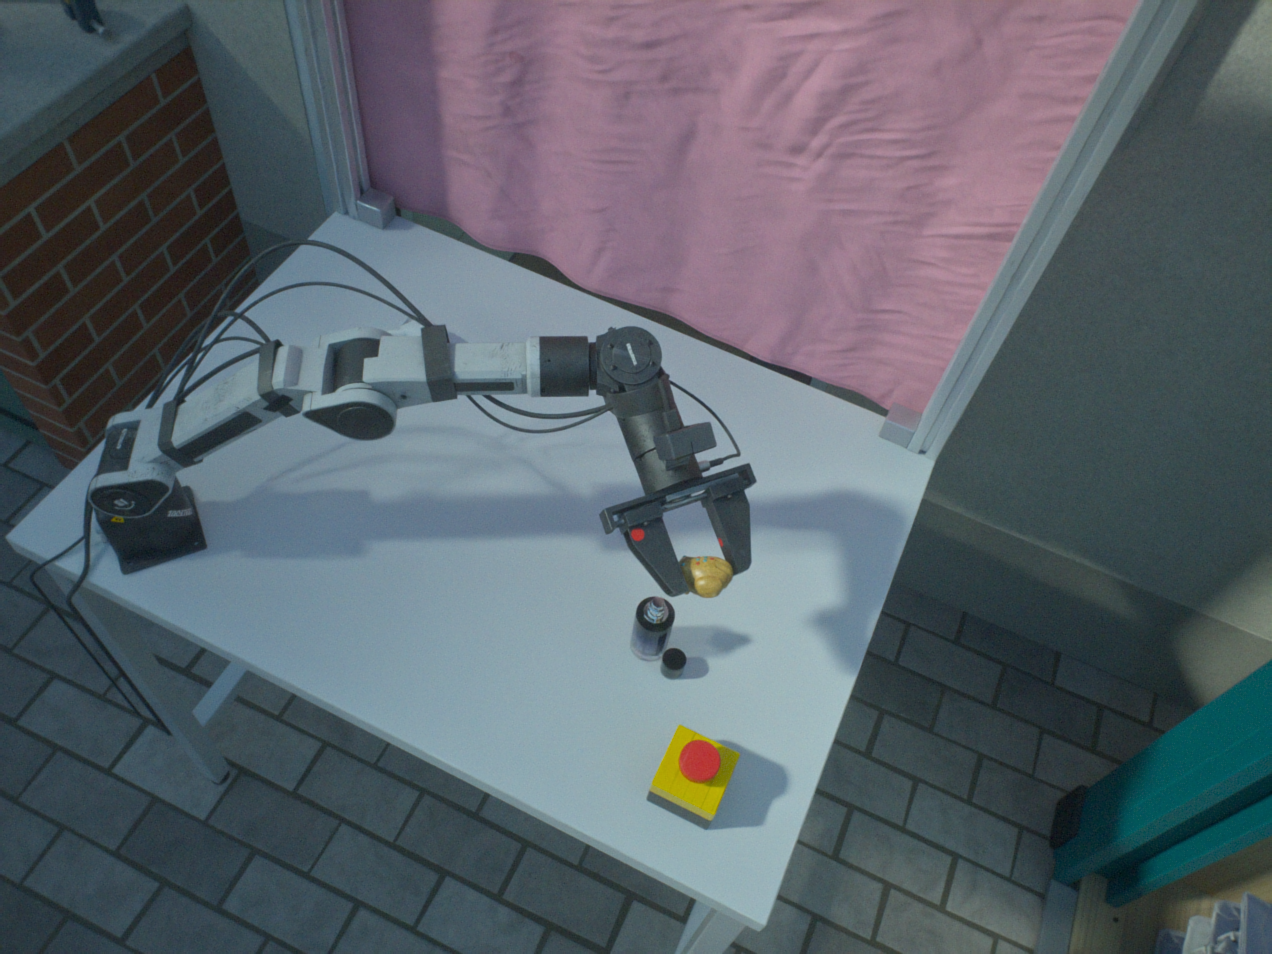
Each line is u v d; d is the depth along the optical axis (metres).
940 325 1.226
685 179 1.238
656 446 0.909
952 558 2.058
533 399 1.317
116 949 1.651
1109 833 1.686
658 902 1.777
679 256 1.337
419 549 1.175
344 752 1.870
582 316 1.408
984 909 1.826
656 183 1.255
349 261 1.422
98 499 1.023
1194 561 1.791
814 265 1.240
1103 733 2.047
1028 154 1.023
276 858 1.755
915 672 2.082
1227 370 1.481
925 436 1.298
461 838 1.804
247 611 1.110
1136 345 1.513
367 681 1.078
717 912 1.058
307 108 1.869
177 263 2.065
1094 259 1.437
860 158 1.106
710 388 1.358
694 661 1.130
